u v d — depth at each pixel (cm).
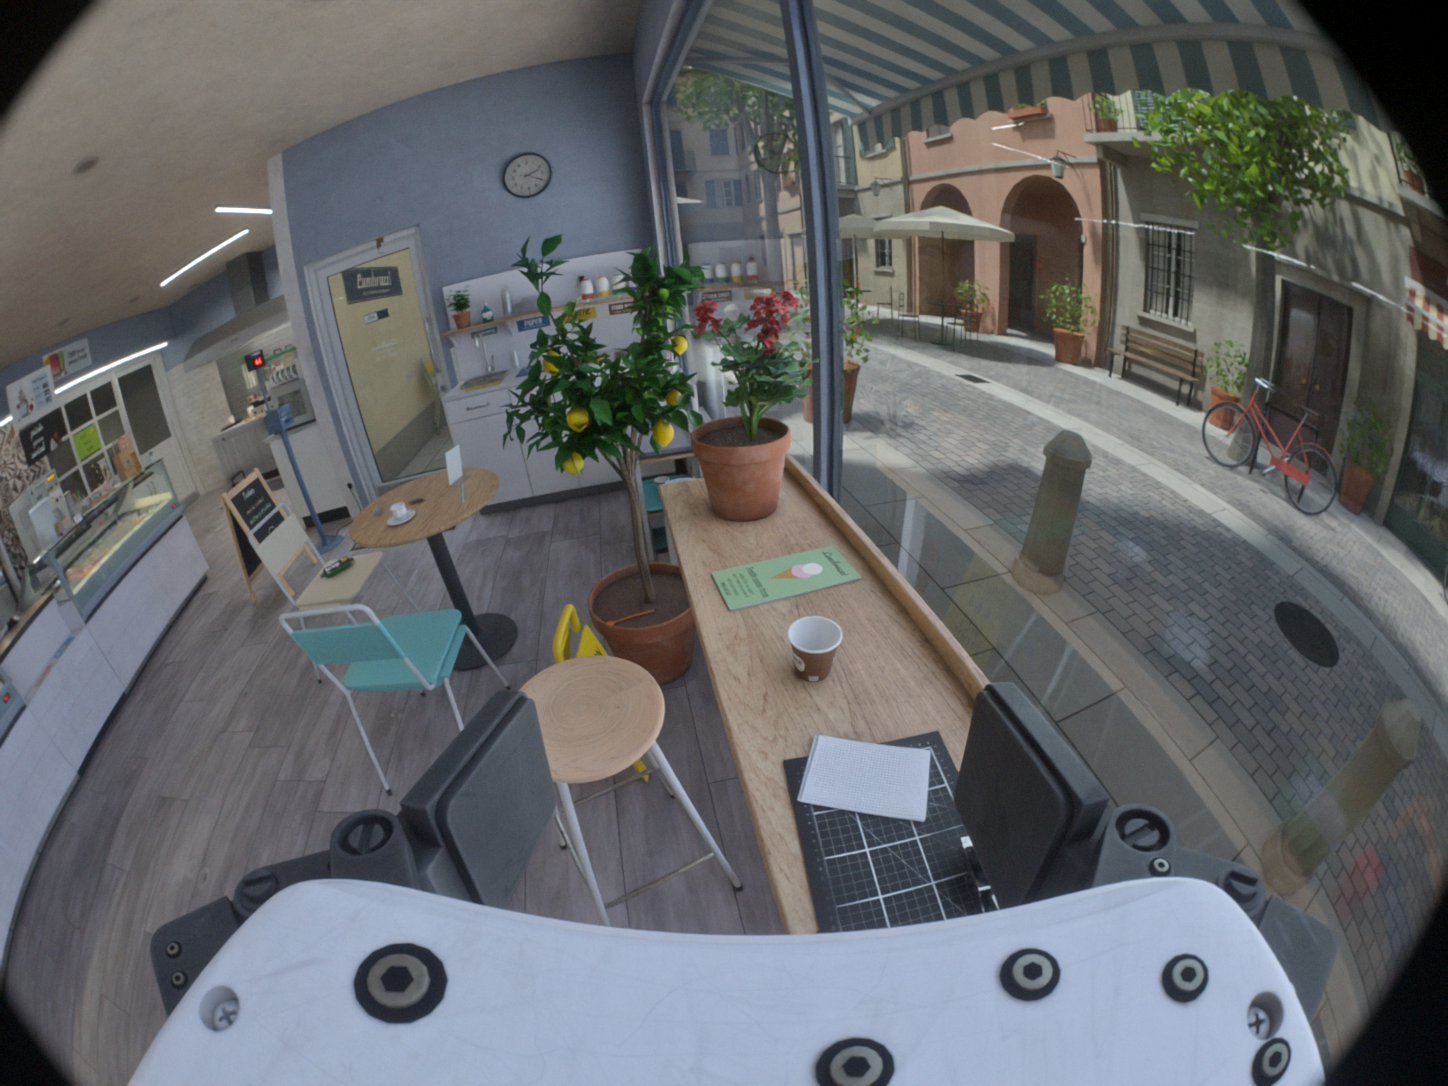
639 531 174.3
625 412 128.9
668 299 126.7
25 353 150.8
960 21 107.7
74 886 66.5
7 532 171.8
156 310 392.1
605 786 158.3
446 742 176.5
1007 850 6.7
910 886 36.3
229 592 293.8
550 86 239.8
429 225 277.4
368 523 177.6
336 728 181.7
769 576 78.5
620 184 289.9
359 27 110.7
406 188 258.0
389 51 147.3
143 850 105.4
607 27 190.7
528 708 9.6
